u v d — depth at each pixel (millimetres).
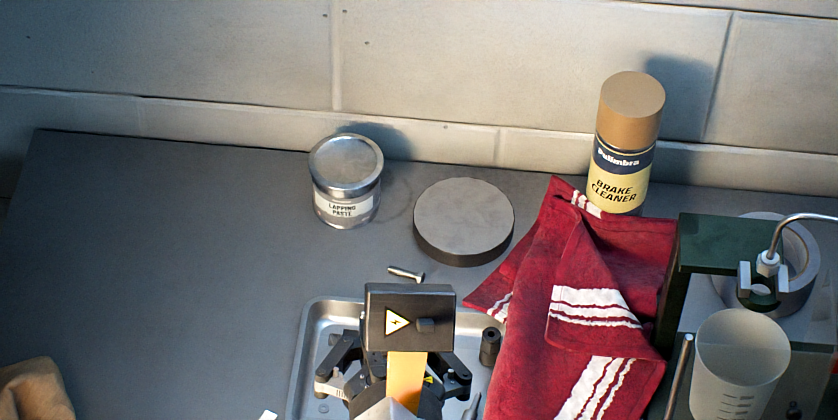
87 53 1803
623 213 1762
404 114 1833
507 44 1735
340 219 1804
